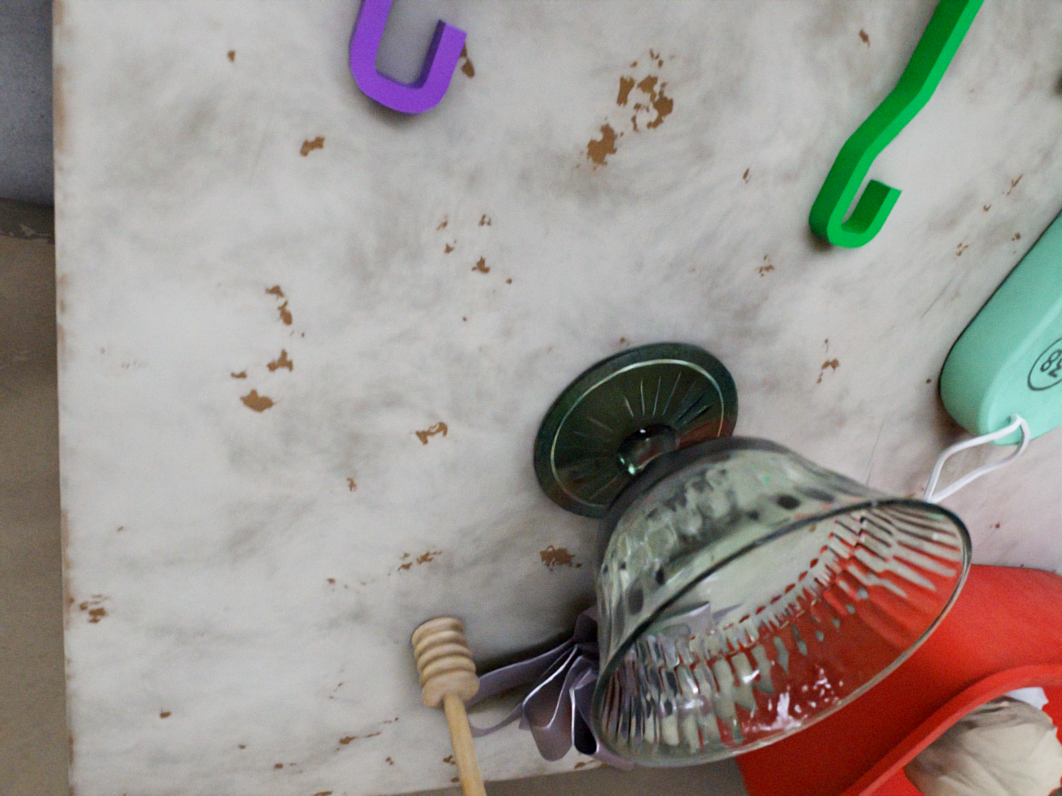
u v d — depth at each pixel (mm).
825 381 221
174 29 117
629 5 136
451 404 183
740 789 421
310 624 219
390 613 227
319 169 138
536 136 146
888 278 202
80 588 183
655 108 150
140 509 174
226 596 201
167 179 131
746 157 164
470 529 214
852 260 194
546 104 143
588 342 184
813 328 205
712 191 167
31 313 597
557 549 233
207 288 145
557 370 186
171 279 142
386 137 138
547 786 381
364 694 251
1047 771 283
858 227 181
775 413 223
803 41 151
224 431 167
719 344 198
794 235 182
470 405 185
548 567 237
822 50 153
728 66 149
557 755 253
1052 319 203
